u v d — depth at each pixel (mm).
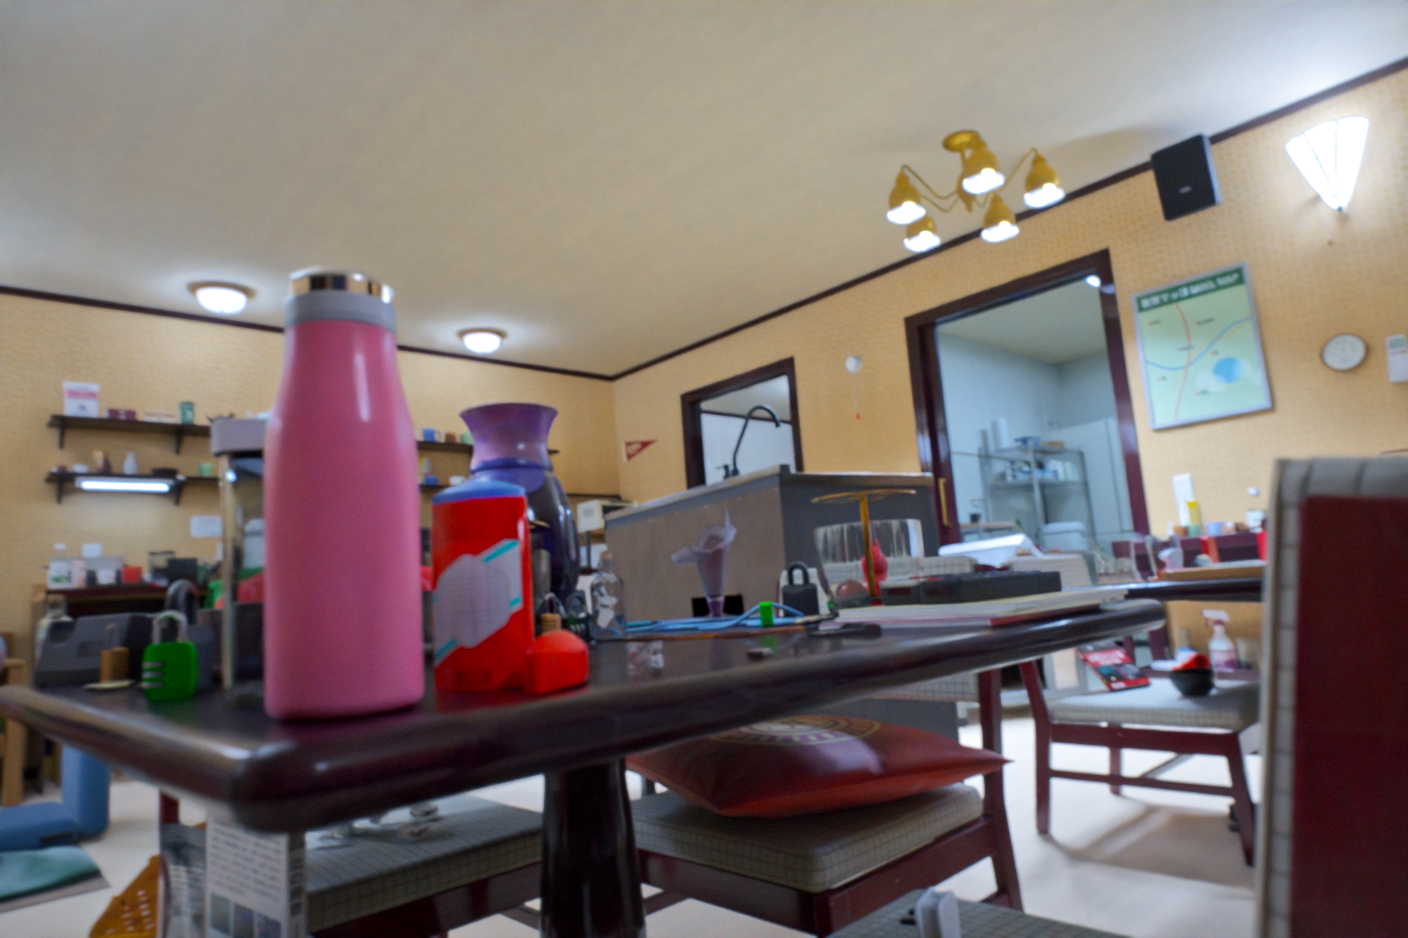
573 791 933
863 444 4880
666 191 3721
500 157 3339
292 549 391
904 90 3090
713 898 1126
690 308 5257
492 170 3433
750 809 1025
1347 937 264
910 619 788
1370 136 3196
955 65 2962
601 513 5941
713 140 3332
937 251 4541
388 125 3065
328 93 2854
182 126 2977
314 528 391
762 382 5577
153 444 4512
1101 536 6479
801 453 5210
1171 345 3669
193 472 4620
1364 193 3203
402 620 407
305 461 395
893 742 1176
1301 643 276
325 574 388
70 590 3700
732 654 608
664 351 6131
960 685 1328
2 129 2916
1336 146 3185
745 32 2703
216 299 4353
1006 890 1257
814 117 3223
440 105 2968
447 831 1204
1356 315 3206
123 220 3614
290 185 3430
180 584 640
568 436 6339
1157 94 3243
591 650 798
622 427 6592
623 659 641
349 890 1021
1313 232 3317
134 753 435
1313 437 3291
